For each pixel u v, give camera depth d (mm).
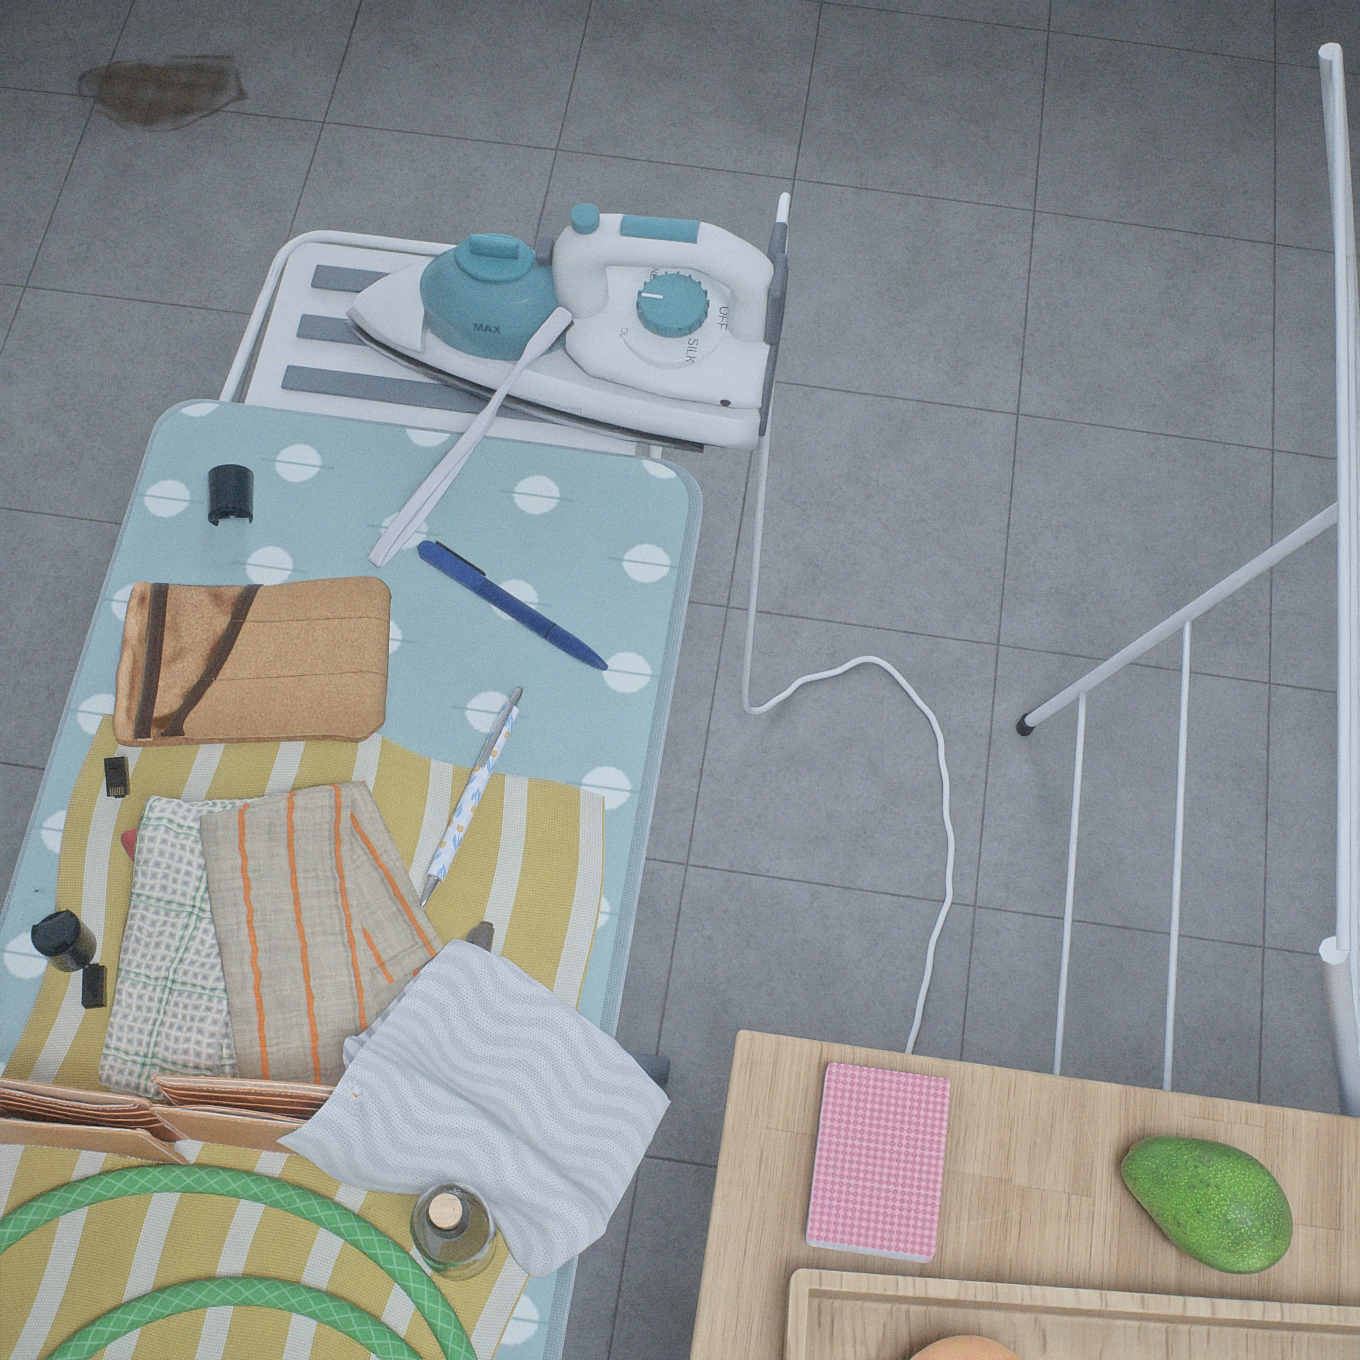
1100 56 2477
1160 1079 1903
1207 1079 1903
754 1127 976
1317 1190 965
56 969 1038
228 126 2410
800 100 2437
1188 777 2043
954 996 1938
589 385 1186
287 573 1145
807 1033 1920
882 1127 959
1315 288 2321
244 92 2434
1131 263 2333
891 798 2029
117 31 2478
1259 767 2049
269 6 2498
